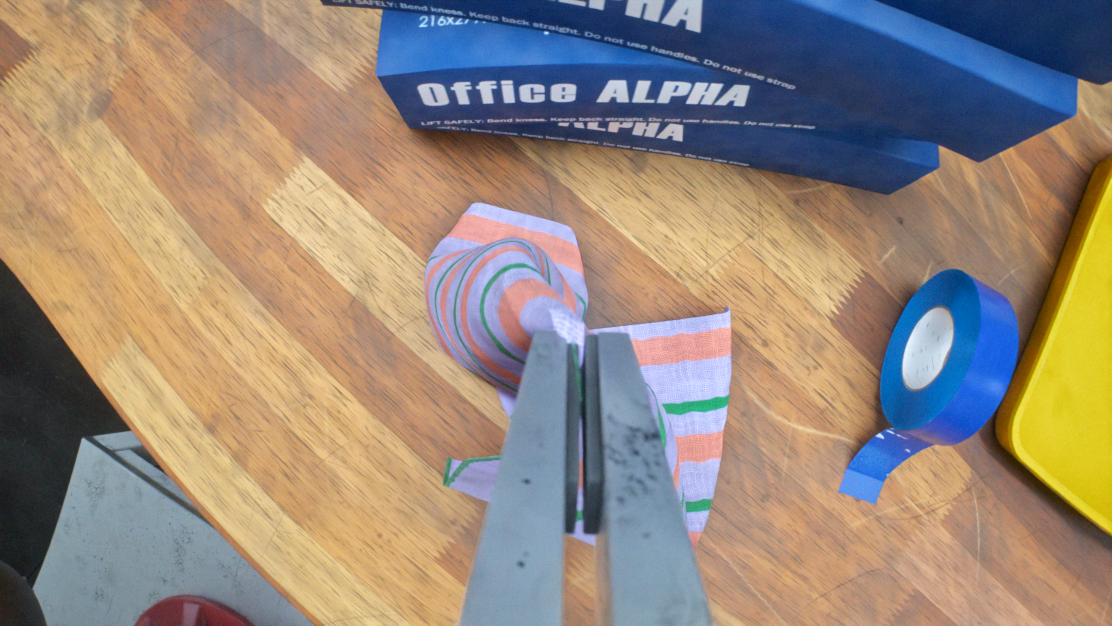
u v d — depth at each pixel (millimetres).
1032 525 331
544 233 342
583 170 346
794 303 341
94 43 353
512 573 58
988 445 335
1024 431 334
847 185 346
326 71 350
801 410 336
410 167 345
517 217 342
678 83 242
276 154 346
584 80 240
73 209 342
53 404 1150
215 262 340
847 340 340
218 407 332
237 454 330
